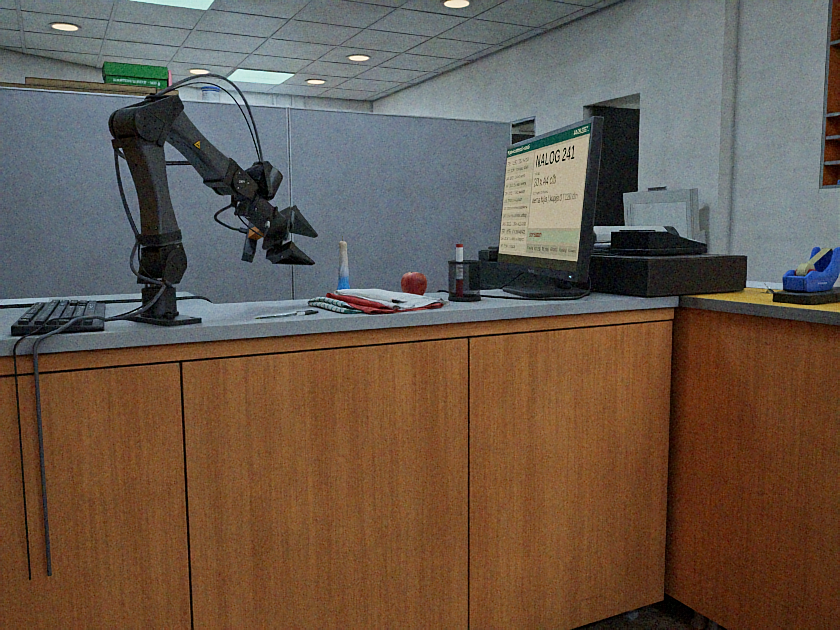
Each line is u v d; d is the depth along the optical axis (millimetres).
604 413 1836
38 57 6512
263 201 1637
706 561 1884
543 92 5901
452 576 1677
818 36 3924
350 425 1525
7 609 1266
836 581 1567
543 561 1793
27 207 2839
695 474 1901
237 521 1436
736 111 4414
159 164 1387
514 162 2154
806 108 4009
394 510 1592
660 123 4803
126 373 1317
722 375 1805
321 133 3339
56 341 1249
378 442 1558
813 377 1588
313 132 3322
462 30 5774
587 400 1807
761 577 1737
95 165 2932
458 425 1645
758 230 4324
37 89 2814
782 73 4127
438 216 3652
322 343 1477
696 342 1873
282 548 1483
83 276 2951
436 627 1671
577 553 1840
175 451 1369
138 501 1347
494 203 3792
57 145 2864
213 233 3166
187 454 1379
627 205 4839
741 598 1792
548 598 1812
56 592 1299
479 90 6760
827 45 3883
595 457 1837
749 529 1760
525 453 1737
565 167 1779
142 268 1411
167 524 1375
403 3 5070
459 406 1641
